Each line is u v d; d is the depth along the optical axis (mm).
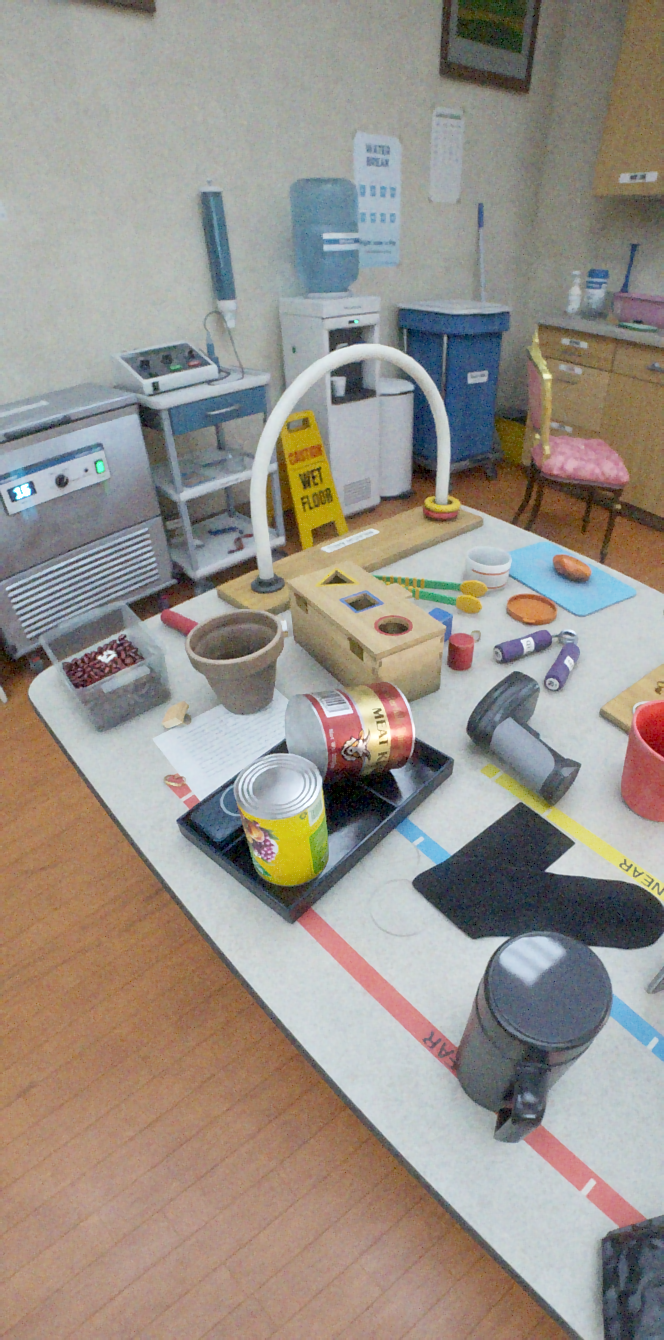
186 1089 1160
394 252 2359
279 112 1793
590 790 656
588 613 884
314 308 2021
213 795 621
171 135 1652
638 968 520
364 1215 1014
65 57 1436
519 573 957
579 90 2327
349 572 778
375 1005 504
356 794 645
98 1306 898
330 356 718
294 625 811
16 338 1705
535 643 800
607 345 2387
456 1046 480
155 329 1967
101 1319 886
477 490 3085
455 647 763
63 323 1764
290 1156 1082
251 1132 1110
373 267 2347
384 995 509
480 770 675
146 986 1303
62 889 1465
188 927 1400
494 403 2856
